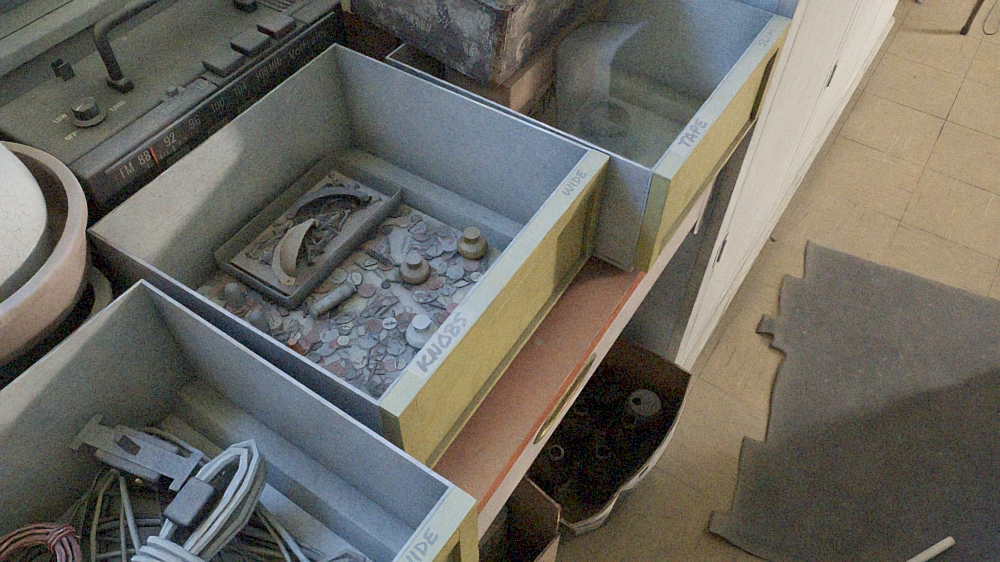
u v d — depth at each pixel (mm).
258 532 621
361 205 839
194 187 731
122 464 611
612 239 791
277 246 788
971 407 1543
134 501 666
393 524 635
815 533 1379
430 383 565
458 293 786
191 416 708
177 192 715
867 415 1530
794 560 1348
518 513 1172
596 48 963
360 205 843
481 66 777
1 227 553
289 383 562
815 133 1870
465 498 502
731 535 1364
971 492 1430
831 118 2081
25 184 584
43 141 679
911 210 1890
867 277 1752
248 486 586
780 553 1355
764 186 1397
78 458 644
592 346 790
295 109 807
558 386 746
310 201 805
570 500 1408
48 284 567
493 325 653
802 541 1370
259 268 786
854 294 1721
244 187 791
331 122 870
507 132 761
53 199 676
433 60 880
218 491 611
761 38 829
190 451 659
